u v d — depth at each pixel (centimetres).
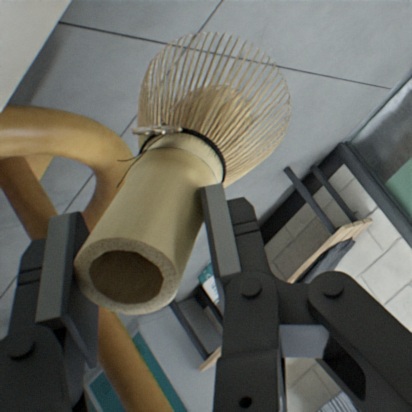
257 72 191.8
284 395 12.6
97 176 110.6
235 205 15.9
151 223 13.7
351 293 13.1
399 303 287.9
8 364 11.3
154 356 297.9
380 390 11.9
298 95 225.1
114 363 123.6
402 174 292.9
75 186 174.4
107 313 128.6
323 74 225.0
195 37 156.9
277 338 12.0
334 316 12.6
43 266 13.4
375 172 299.2
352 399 13.4
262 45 181.1
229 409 10.3
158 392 124.2
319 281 13.3
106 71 144.3
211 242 14.2
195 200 15.7
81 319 13.3
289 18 179.2
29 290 13.3
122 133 169.4
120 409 309.8
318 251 268.7
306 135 262.1
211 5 150.7
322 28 197.1
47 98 138.3
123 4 130.9
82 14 125.5
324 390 308.4
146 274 15.0
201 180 16.5
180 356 306.6
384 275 290.9
